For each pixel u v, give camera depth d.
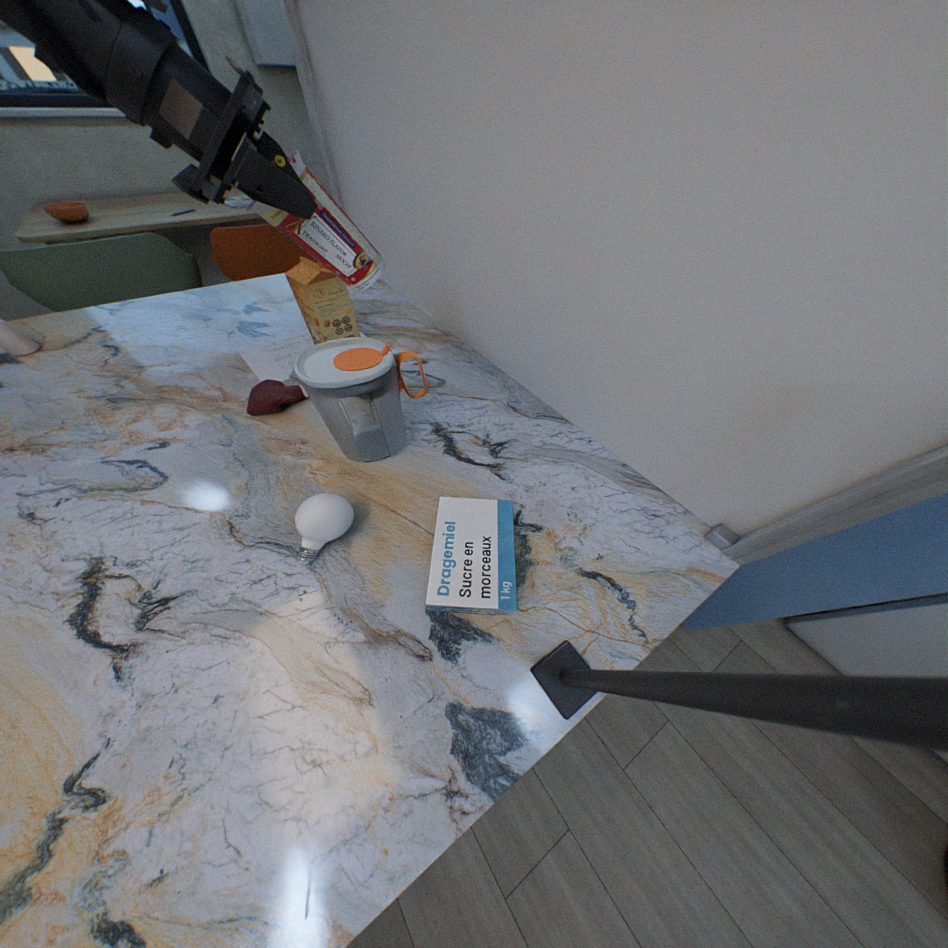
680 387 0.449
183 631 0.404
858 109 0.239
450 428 0.655
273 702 0.360
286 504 0.529
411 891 0.691
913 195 0.238
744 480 0.439
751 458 0.418
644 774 0.818
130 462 0.579
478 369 0.794
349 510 0.467
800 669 0.975
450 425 0.661
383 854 0.291
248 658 0.387
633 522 0.521
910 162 0.233
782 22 0.248
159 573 0.451
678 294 0.396
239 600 0.430
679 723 0.885
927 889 0.708
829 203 0.271
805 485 0.383
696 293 0.380
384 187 0.828
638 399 0.514
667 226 0.371
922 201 0.236
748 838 0.751
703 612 0.868
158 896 0.273
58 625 0.406
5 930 0.261
